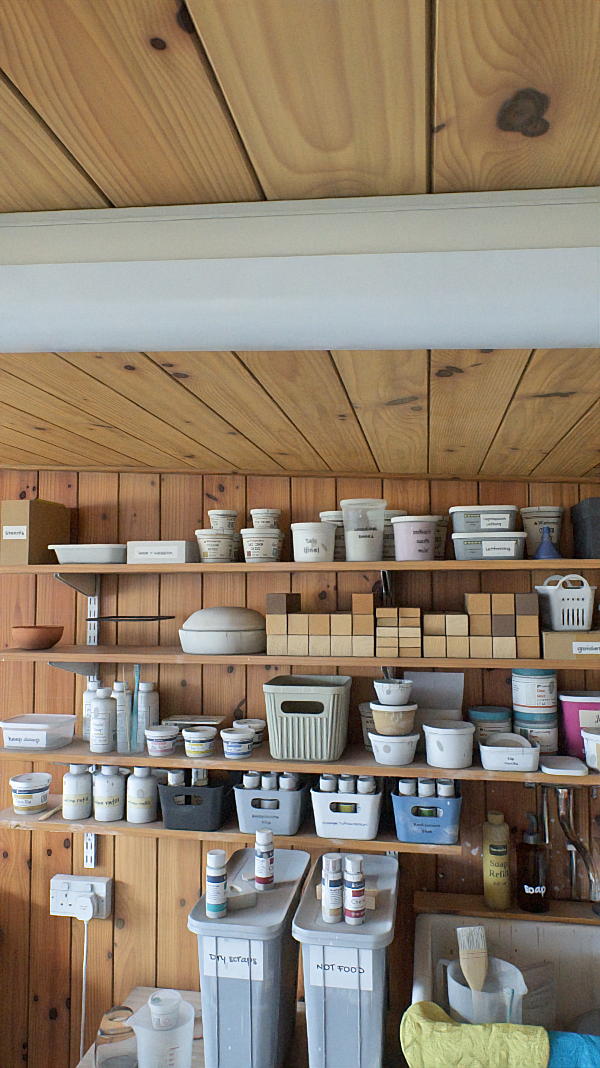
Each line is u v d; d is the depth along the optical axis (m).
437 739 1.513
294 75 0.384
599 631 1.476
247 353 0.866
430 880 1.706
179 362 0.918
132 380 1.014
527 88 0.385
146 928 1.817
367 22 0.345
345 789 1.538
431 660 1.494
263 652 1.640
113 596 1.889
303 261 0.499
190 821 1.577
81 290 0.526
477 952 1.318
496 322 0.482
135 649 1.732
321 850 1.754
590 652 1.446
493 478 1.696
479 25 0.344
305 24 0.348
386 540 1.673
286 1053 1.503
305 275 0.498
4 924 1.883
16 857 1.889
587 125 0.413
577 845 1.498
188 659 1.584
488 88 0.387
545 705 1.581
